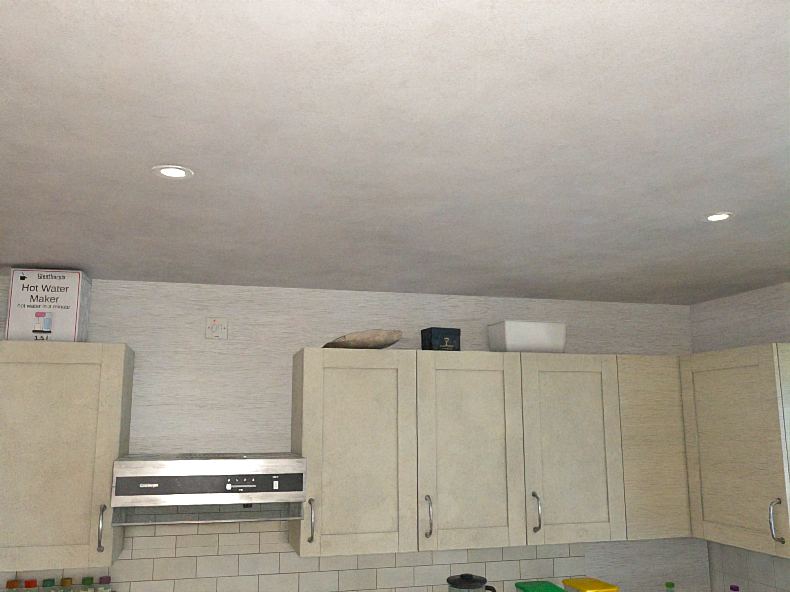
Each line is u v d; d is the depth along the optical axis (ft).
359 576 8.997
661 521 9.047
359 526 8.087
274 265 8.081
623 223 6.403
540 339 9.410
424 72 3.618
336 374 8.323
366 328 9.605
